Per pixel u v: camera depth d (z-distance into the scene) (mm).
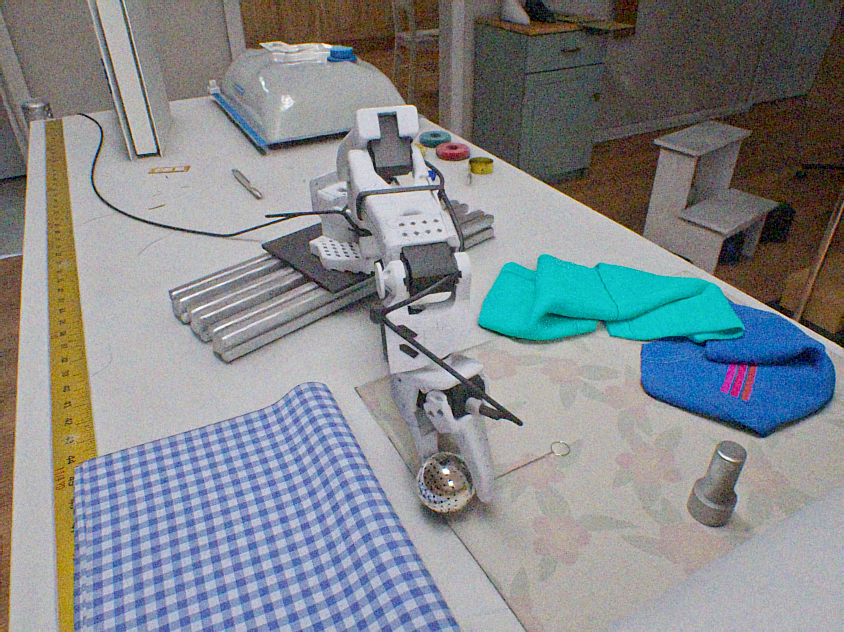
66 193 976
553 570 413
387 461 498
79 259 791
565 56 2880
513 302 681
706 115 4215
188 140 1185
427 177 480
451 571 415
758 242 2717
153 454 502
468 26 3080
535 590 401
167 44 2499
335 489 457
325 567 413
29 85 2345
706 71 4021
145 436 524
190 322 667
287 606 392
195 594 399
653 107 3958
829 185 3250
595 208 3034
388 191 460
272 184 992
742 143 3820
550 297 616
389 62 5864
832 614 183
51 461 503
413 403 434
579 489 469
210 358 614
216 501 462
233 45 2602
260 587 403
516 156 3074
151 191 976
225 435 519
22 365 608
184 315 656
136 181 1013
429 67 5662
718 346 588
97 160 1101
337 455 479
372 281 706
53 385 582
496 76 3038
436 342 416
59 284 739
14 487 479
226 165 1067
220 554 424
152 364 607
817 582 194
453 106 3257
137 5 1079
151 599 396
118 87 1068
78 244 826
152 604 393
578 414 538
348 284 658
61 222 885
